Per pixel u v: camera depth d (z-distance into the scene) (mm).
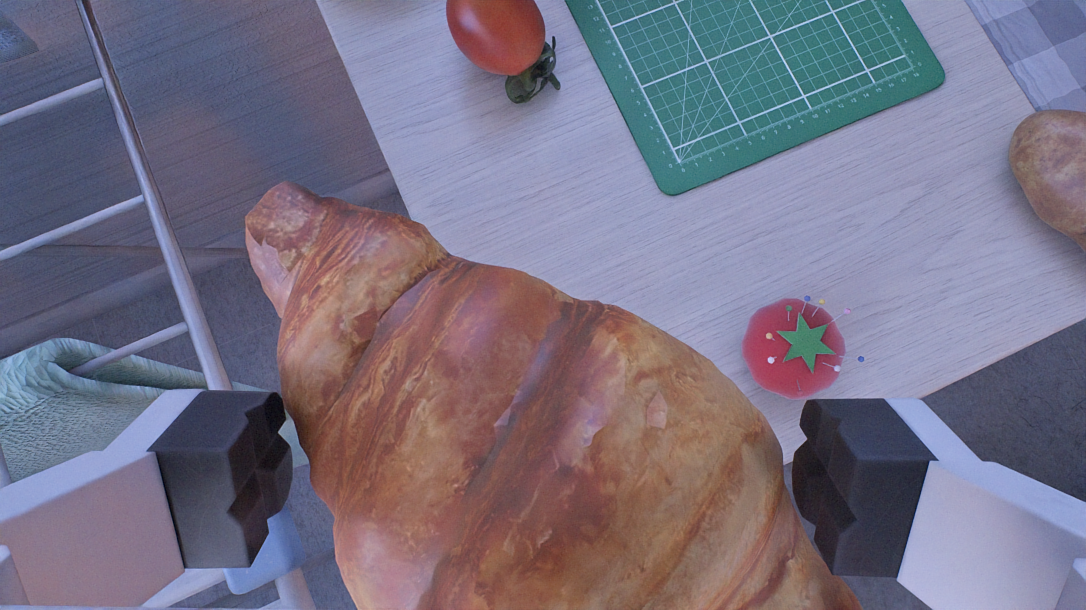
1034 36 488
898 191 462
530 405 84
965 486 77
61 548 73
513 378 86
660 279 446
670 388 84
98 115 776
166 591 234
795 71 477
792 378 398
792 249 452
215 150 928
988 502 75
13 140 755
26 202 860
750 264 450
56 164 820
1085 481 1160
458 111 469
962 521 78
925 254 453
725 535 80
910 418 89
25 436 273
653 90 472
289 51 814
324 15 484
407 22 483
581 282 445
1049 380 1196
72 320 1168
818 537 92
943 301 446
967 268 451
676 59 477
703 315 442
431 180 458
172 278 273
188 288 273
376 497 84
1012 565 74
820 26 485
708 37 481
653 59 477
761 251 452
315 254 94
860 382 434
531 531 75
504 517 76
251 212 96
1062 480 1160
